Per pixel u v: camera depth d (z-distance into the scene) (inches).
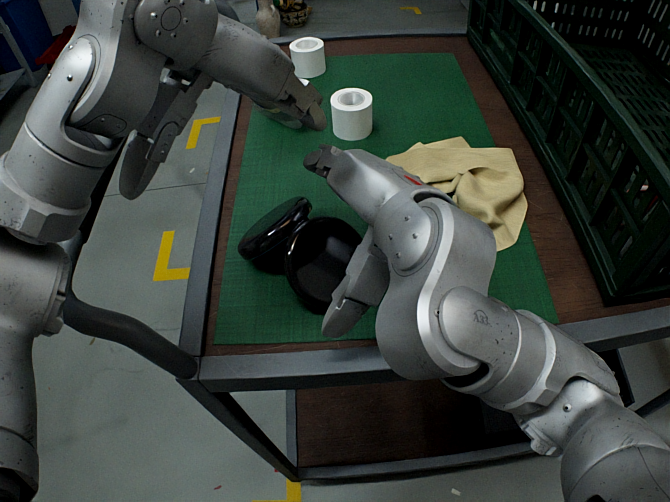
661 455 6.19
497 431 33.65
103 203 71.78
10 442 6.07
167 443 46.65
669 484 5.32
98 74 7.19
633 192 13.96
